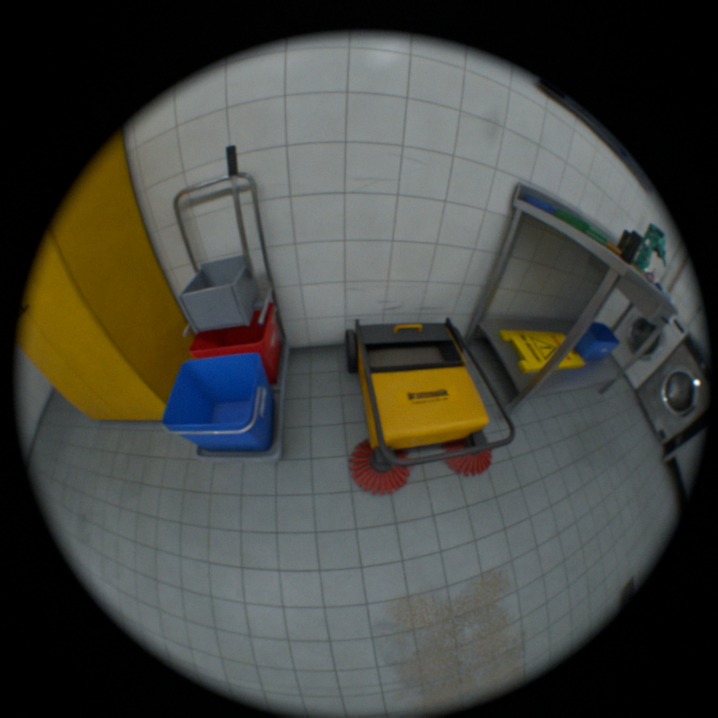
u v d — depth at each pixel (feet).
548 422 3.335
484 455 2.927
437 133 1.578
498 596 1.727
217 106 0.940
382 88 1.117
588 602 1.204
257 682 0.862
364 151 1.779
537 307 3.946
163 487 2.383
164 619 1.124
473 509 2.527
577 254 2.823
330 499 2.615
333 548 2.236
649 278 1.172
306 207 2.268
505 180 1.991
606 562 1.547
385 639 1.496
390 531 2.388
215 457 2.380
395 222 2.563
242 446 2.358
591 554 1.750
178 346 2.938
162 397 2.499
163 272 2.411
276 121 1.322
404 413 2.678
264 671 1.021
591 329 3.470
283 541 2.235
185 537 2.025
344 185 2.107
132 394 2.239
